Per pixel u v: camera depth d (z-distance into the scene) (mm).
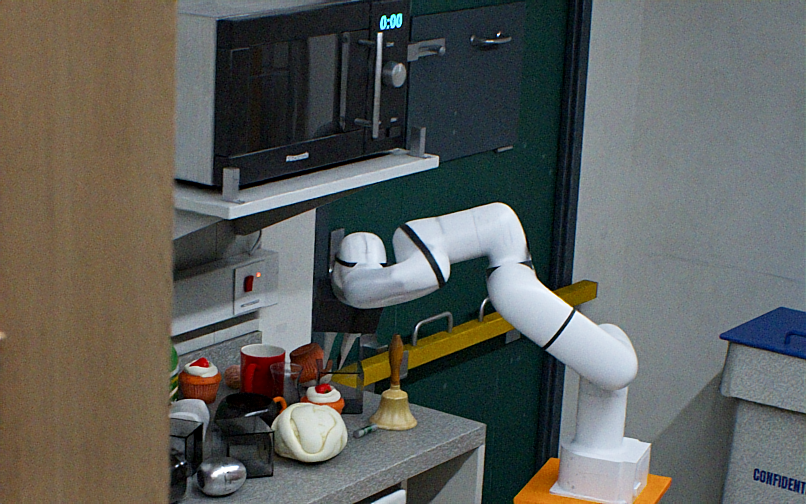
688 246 4746
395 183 4061
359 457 3294
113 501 1187
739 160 4607
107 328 1147
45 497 1140
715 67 4586
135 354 1172
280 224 3737
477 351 4471
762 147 4563
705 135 4646
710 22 4565
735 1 4513
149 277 1165
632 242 4839
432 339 4185
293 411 3248
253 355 3546
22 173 1065
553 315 3108
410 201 4120
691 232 4732
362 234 3203
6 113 1045
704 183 4679
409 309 4210
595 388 3251
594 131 4607
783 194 4559
